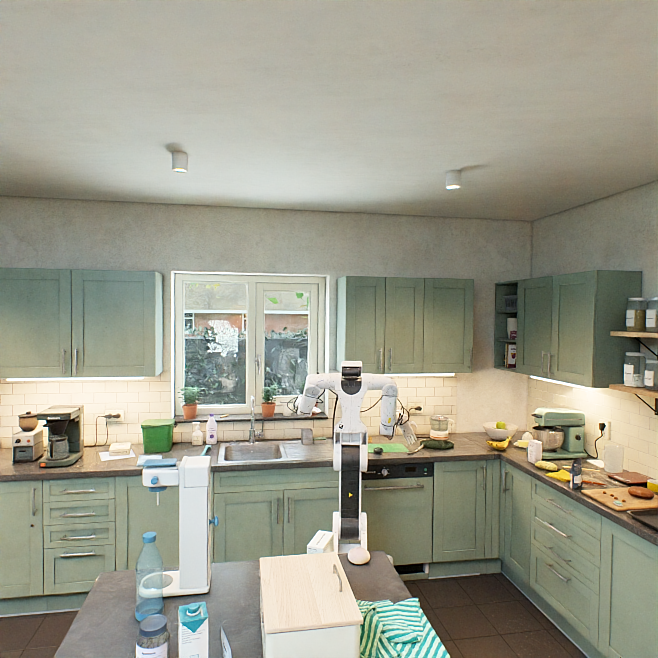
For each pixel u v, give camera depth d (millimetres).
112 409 3524
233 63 1570
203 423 3638
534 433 3345
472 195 3234
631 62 1541
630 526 2256
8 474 2859
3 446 3406
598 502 2509
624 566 2326
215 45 1466
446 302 3609
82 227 3459
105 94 1800
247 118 2007
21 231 3391
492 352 4035
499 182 2918
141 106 1901
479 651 2684
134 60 1557
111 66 1596
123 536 2996
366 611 1458
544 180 2867
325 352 3933
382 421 2890
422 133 2152
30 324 3123
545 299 3355
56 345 3154
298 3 1266
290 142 2279
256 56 1526
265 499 3142
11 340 3107
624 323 2934
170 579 1696
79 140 2279
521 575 3163
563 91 1742
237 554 3129
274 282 3876
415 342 3568
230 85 1720
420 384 3926
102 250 3487
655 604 2151
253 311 3848
